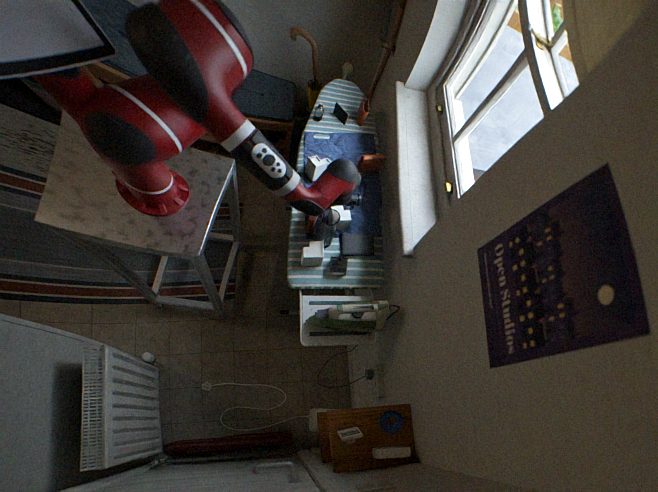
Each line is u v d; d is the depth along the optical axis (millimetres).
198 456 1728
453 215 996
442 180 1292
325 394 2119
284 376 2021
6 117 1560
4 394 871
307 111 1794
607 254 550
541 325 707
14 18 667
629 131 470
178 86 577
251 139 683
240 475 1194
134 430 1223
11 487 885
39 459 943
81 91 740
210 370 1822
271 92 1645
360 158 1429
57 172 961
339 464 1209
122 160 819
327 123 1374
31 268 1485
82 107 761
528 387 757
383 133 1604
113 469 1251
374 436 1277
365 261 1396
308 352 2102
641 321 507
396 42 1437
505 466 843
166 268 1645
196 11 579
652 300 489
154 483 1009
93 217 974
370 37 1580
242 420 1878
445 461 1124
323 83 1807
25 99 1590
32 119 1588
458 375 1019
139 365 1314
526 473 774
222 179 1170
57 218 942
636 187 482
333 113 1392
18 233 1491
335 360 2171
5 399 873
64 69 722
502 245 799
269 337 2005
